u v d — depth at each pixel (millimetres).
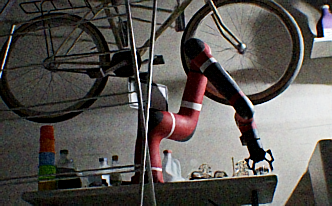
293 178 3360
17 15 3918
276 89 3173
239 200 3164
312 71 3551
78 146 3573
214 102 3561
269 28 3674
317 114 3463
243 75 3595
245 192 2959
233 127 3498
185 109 3089
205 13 3377
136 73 1898
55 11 3892
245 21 3708
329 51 3482
